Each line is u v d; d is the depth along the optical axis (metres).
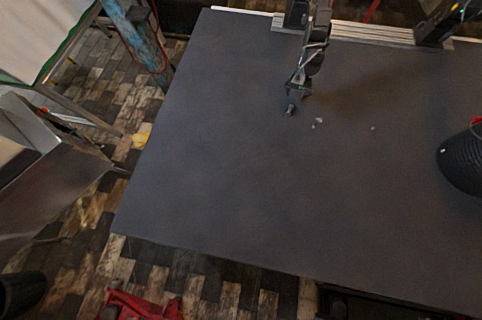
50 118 1.093
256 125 0.749
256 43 0.914
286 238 0.600
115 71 1.924
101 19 1.884
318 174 0.675
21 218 0.936
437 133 0.732
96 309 1.206
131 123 1.702
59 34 1.015
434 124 0.746
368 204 0.637
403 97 0.794
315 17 0.529
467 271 0.564
